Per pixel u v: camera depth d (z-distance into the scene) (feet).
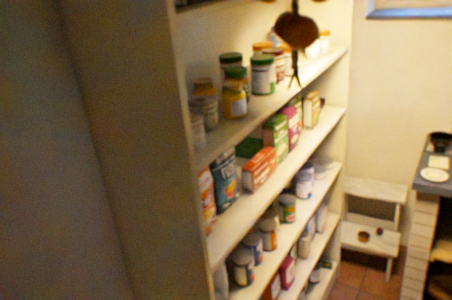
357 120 8.144
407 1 7.405
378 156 8.238
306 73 4.804
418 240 6.598
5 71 2.606
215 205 3.990
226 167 3.877
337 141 6.764
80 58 2.940
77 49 2.914
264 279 4.585
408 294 7.164
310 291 7.279
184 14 2.495
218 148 3.136
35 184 2.932
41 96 2.858
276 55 4.298
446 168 6.293
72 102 3.095
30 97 2.786
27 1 2.657
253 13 5.366
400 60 7.221
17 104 2.713
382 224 8.568
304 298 6.752
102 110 3.066
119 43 2.662
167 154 2.887
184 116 2.648
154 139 2.891
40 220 3.019
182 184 2.942
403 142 7.837
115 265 3.820
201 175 3.535
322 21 6.033
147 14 2.431
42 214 3.025
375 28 7.212
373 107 7.853
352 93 7.956
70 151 3.153
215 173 3.822
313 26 2.148
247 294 4.405
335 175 6.558
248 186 4.299
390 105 7.662
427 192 5.981
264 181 4.488
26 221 2.917
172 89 2.588
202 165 2.965
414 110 7.467
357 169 8.622
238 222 3.897
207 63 4.612
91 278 3.575
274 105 3.936
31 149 2.858
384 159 8.197
